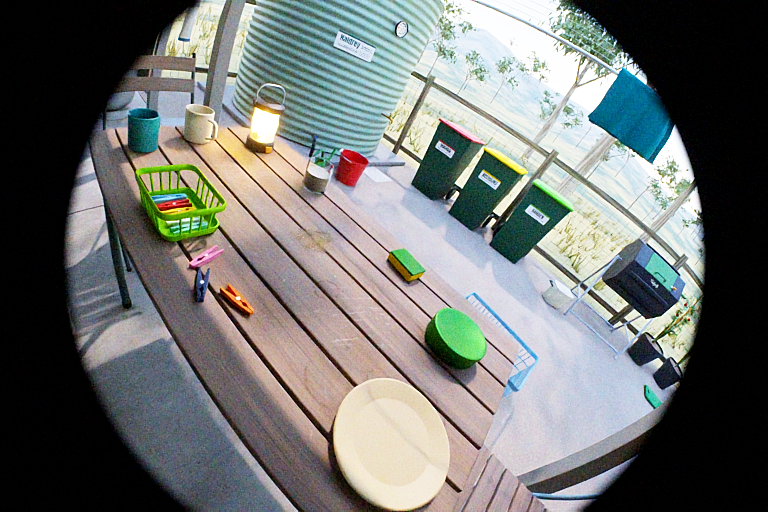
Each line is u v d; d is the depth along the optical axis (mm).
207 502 702
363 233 819
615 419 1860
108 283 1033
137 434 736
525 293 2711
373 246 791
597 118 1254
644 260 2296
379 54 2410
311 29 2161
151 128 615
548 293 2785
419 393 484
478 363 637
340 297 592
